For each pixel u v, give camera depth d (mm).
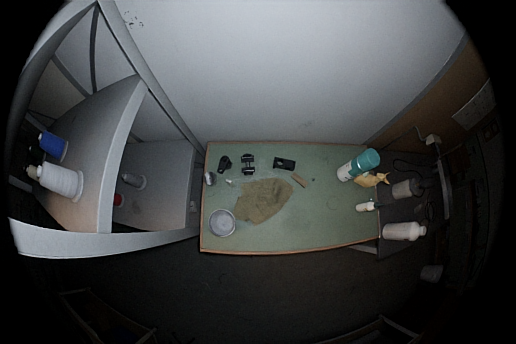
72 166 177
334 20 167
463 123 229
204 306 1075
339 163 597
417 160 655
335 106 412
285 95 387
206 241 505
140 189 520
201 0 140
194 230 556
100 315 567
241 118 494
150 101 373
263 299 1118
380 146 645
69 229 132
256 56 271
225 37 223
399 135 515
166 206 505
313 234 510
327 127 529
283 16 179
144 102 372
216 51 254
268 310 1071
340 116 457
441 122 325
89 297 702
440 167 523
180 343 790
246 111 459
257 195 545
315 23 183
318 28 193
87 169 174
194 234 552
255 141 630
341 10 142
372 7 109
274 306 1087
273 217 533
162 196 517
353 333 749
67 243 73
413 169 635
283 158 570
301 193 560
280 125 533
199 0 139
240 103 422
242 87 361
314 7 151
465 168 719
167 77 302
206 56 263
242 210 539
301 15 172
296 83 342
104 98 234
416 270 1012
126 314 876
